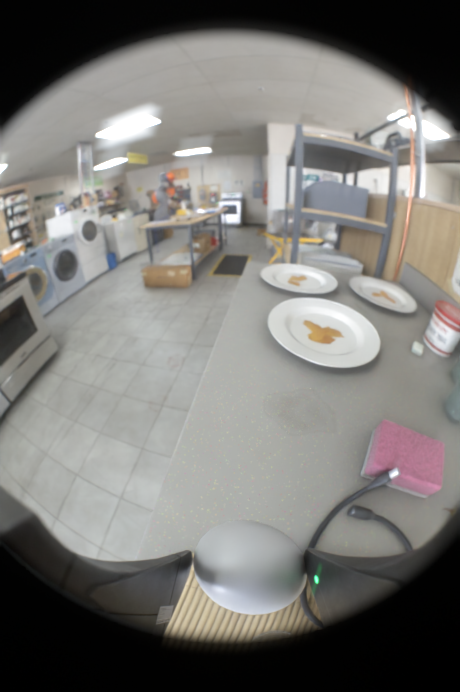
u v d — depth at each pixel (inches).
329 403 10.68
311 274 25.33
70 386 56.36
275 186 143.23
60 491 29.98
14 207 109.03
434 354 12.99
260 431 9.67
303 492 7.03
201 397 11.45
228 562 2.52
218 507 6.76
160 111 79.31
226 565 2.47
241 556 2.61
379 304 18.27
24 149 54.65
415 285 21.67
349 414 9.95
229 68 39.64
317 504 6.49
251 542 2.93
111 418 48.51
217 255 160.92
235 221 274.36
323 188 29.52
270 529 3.45
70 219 100.06
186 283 109.70
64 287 107.80
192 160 252.52
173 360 66.64
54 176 146.29
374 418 9.48
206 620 2.51
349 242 49.96
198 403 11.13
